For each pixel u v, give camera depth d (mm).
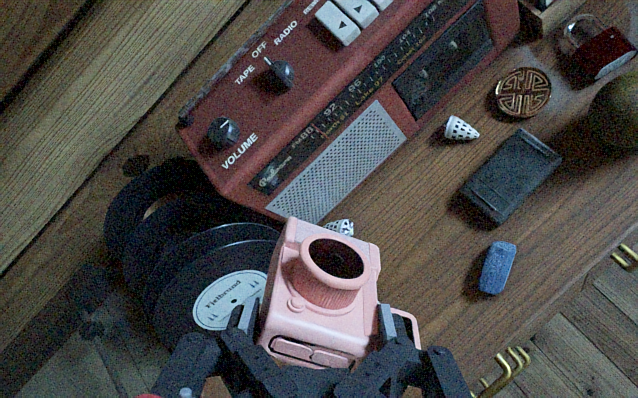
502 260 530
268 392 203
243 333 255
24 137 537
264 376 216
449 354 249
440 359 244
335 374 230
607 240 510
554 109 562
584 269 513
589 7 573
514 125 576
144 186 572
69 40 500
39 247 658
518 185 539
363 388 208
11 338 746
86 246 708
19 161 553
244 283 557
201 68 617
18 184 572
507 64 597
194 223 572
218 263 519
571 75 564
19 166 557
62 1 467
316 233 328
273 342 274
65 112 546
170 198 598
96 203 664
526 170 539
